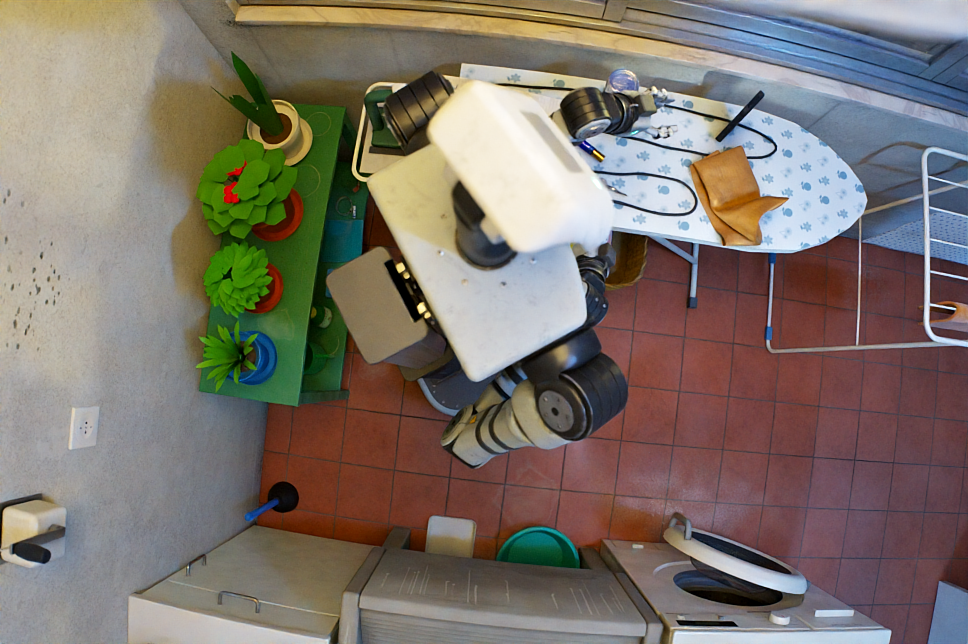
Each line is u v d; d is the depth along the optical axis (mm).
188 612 1164
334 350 1897
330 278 717
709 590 1686
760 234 1180
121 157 1014
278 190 1258
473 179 470
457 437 980
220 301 1292
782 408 2047
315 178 1491
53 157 825
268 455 2026
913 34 200
